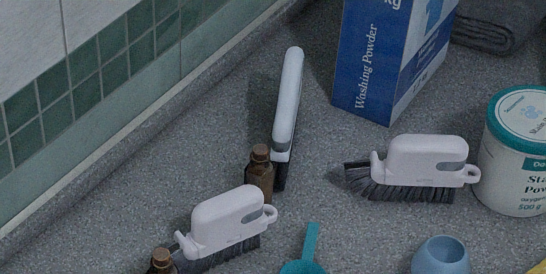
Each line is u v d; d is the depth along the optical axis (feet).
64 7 3.460
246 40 4.537
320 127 4.262
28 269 3.755
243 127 4.276
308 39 4.689
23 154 3.654
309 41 4.678
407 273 3.694
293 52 3.930
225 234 3.608
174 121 4.315
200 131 4.265
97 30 3.675
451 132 4.217
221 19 4.372
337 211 3.920
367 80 4.154
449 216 3.886
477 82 4.437
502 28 4.452
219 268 3.733
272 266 3.733
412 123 4.263
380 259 3.744
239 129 4.267
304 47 4.648
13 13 3.263
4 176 3.623
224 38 4.471
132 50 3.920
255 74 4.521
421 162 3.768
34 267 3.761
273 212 3.737
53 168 3.851
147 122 4.166
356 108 4.284
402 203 3.940
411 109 4.325
